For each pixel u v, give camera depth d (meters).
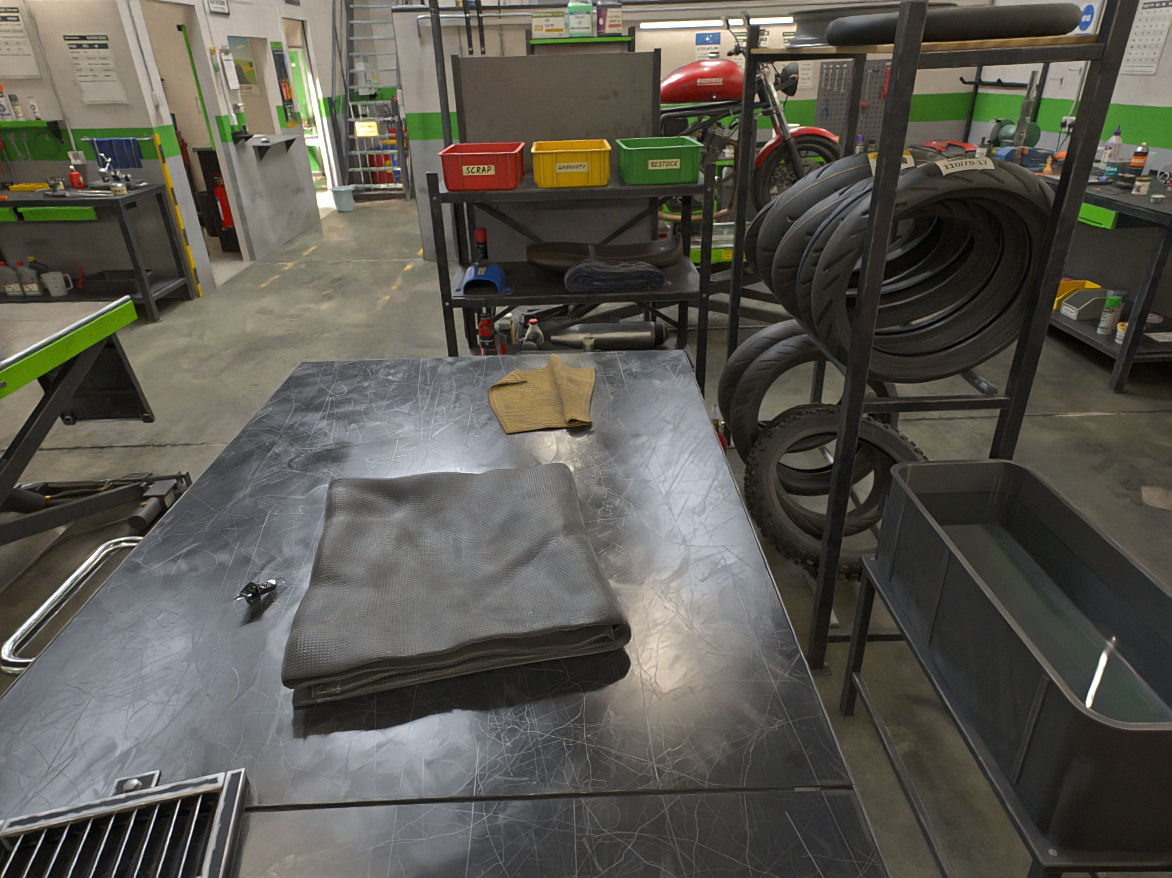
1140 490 3.097
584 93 2.727
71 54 5.276
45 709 0.582
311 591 0.657
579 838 0.471
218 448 3.670
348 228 8.405
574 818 0.484
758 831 0.473
